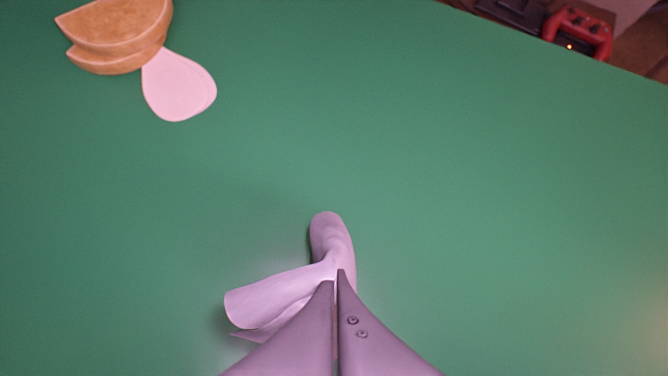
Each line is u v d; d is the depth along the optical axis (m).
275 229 0.471
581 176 0.535
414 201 0.500
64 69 0.520
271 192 0.487
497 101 0.565
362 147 0.520
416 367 0.133
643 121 0.577
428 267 0.472
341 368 0.136
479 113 0.555
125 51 0.478
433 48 0.588
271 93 0.536
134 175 0.478
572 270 0.487
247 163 0.497
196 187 0.480
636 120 0.576
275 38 0.568
